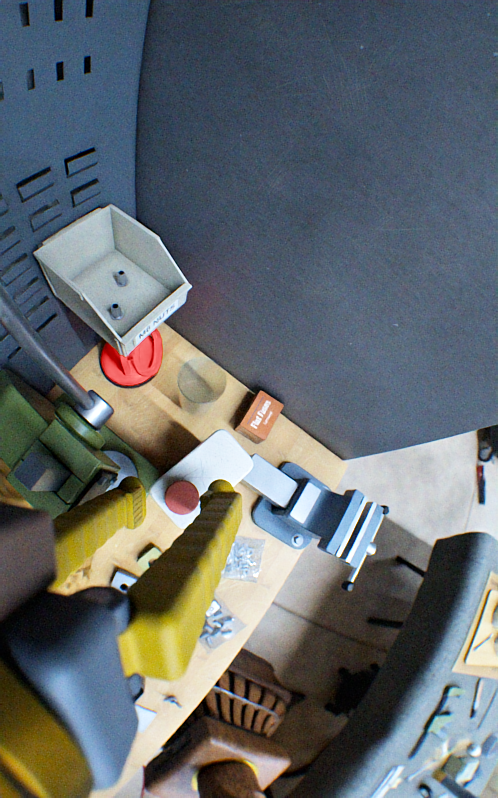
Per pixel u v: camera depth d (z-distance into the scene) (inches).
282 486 16.64
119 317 11.83
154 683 11.52
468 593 27.24
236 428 19.09
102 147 8.09
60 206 8.37
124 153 9.23
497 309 7.10
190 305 17.08
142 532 15.35
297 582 50.02
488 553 30.19
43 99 4.63
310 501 16.10
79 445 7.60
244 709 24.97
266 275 11.86
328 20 3.54
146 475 15.81
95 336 17.57
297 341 14.09
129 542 14.86
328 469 20.84
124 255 12.97
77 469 7.34
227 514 6.89
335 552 13.77
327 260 9.65
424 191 6.07
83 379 17.38
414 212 6.68
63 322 13.59
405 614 53.29
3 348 10.13
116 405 17.59
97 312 9.33
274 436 20.44
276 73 5.30
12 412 7.21
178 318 19.22
